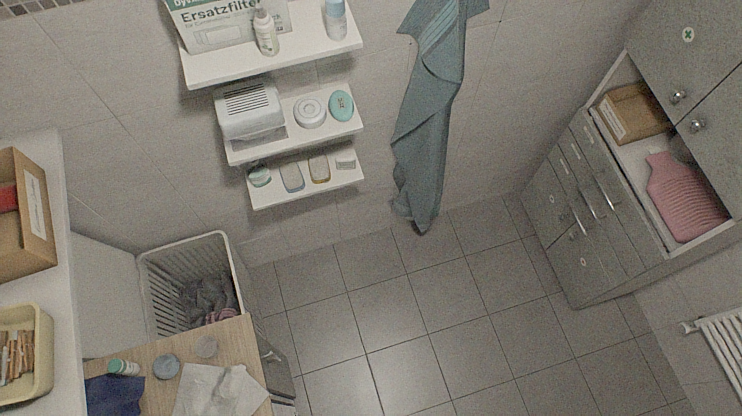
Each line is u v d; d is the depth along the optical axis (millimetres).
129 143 1324
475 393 2237
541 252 2491
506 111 1810
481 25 1332
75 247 1572
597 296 2048
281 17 989
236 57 1007
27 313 971
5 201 1044
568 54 1592
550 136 2135
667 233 1595
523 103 1795
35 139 1163
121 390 1381
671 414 2207
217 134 1406
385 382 2254
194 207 1742
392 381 2255
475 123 1820
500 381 2257
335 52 1026
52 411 939
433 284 2427
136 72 1112
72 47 1002
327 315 2367
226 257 2243
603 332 2342
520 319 2364
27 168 1056
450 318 2364
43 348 936
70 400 947
